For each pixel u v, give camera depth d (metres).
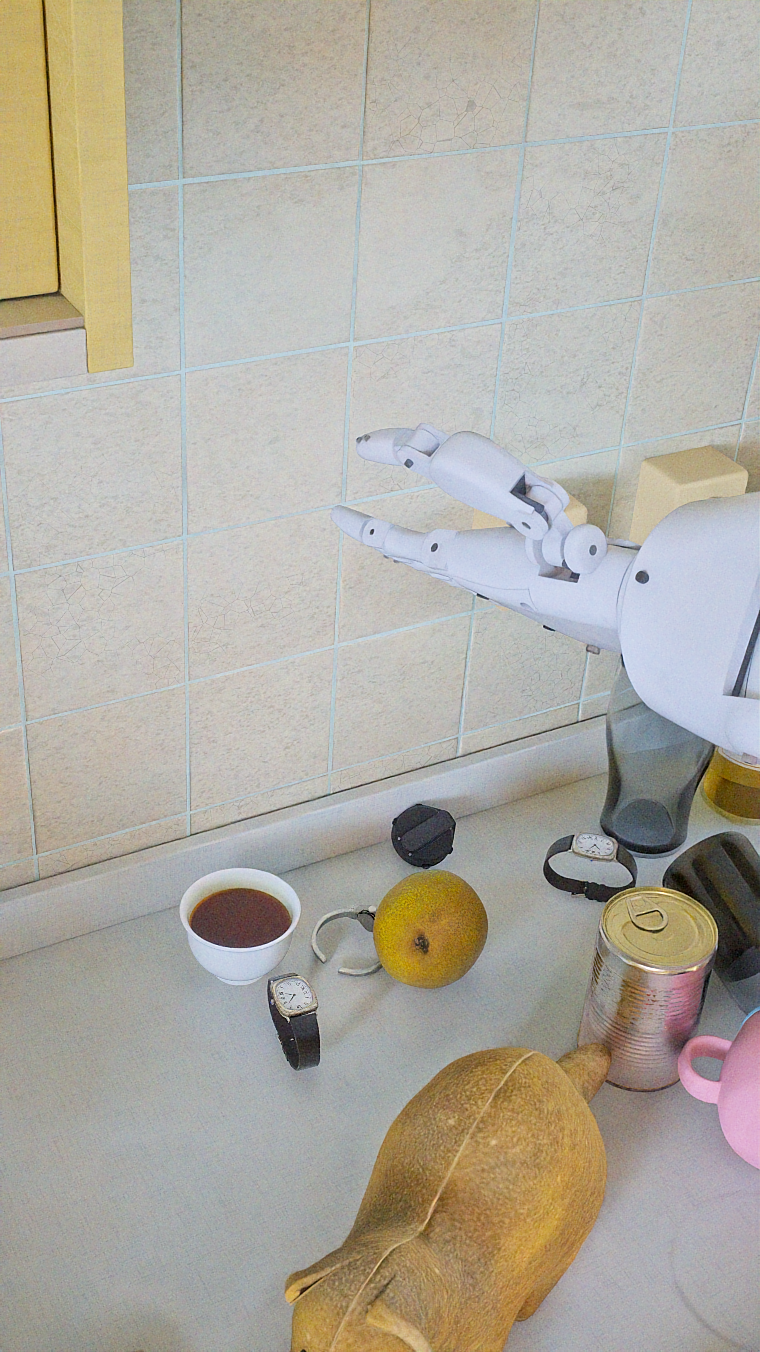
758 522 0.532
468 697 1.204
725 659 0.524
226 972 1.061
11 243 0.581
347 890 1.173
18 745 1.026
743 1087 0.953
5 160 0.564
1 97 0.552
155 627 1.028
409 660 1.154
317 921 1.145
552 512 0.575
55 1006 1.064
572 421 1.108
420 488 1.075
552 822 1.251
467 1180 0.812
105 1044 1.040
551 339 1.061
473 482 0.575
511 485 0.573
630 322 1.086
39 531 0.949
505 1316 0.821
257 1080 1.023
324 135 0.903
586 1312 0.901
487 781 1.240
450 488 0.588
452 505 1.095
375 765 1.194
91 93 0.542
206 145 0.872
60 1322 0.876
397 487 1.064
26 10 0.541
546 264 1.026
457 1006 1.086
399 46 0.896
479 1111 0.832
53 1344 0.865
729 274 1.106
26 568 0.959
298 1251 0.922
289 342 0.964
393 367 1.011
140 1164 0.965
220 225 0.902
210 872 1.146
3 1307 0.882
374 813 1.197
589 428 1.119
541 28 0.934
